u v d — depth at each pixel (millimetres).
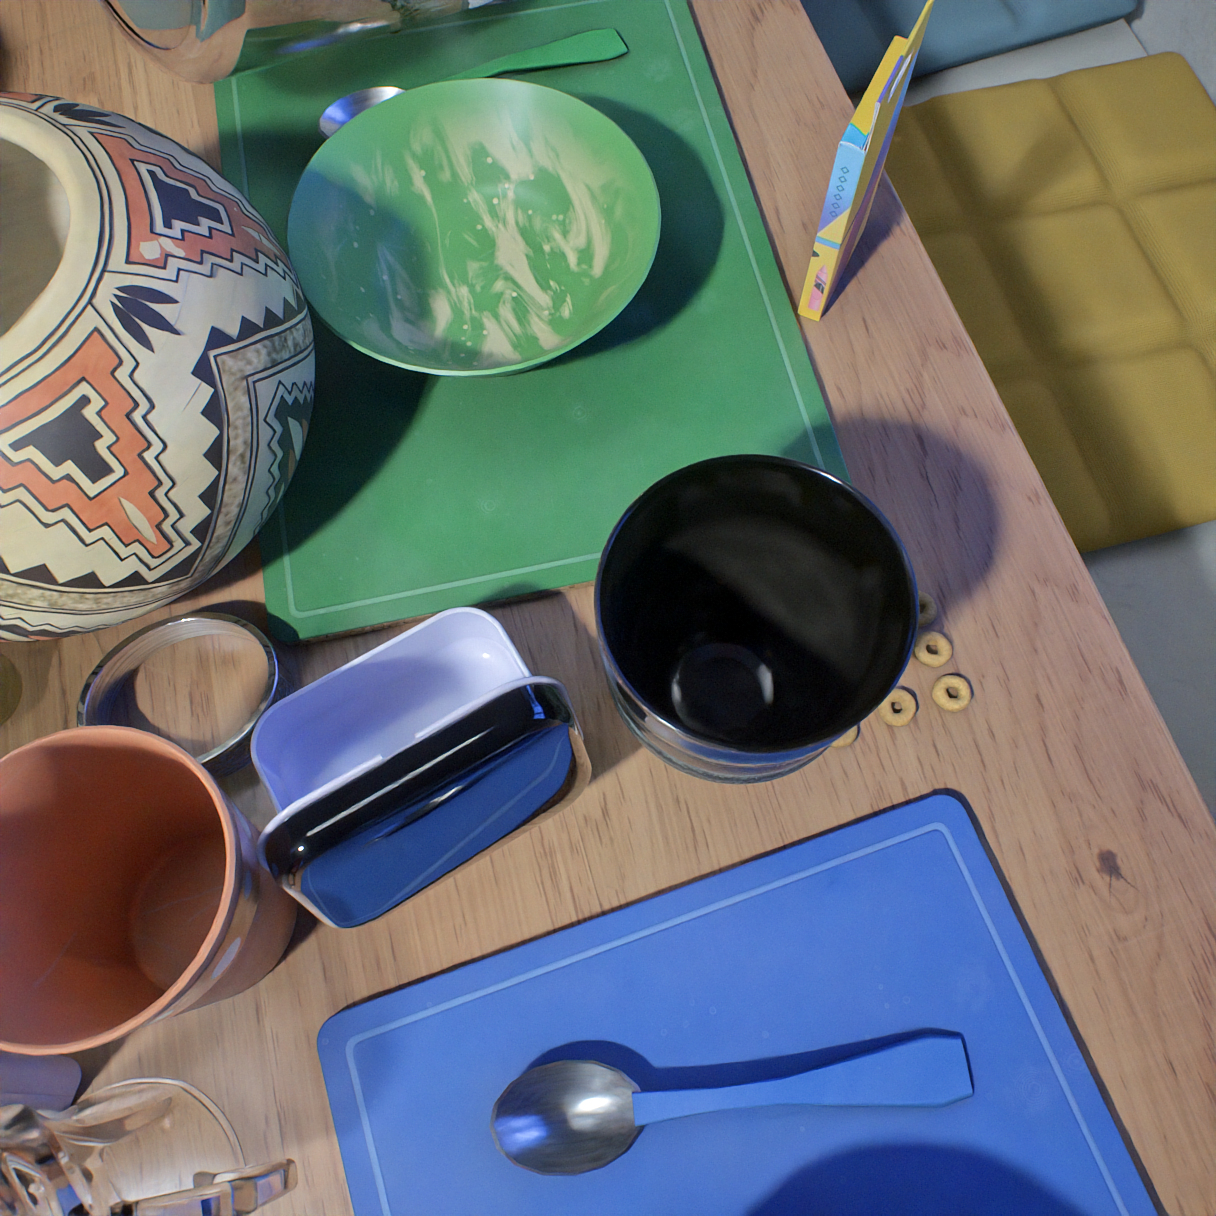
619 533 276
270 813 344
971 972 318
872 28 856
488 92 392
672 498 287
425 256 406
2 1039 234
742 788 346
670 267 419
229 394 297
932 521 382
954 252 761
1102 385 718
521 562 371
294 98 454
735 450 387
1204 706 674
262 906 282
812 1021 314
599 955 321
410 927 331
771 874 330
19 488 272
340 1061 311
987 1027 313
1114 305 742
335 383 399
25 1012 255
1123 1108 310
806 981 318
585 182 396
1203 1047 316
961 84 877
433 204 409
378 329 379
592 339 406
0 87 466
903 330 414
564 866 337
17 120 290
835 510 287
